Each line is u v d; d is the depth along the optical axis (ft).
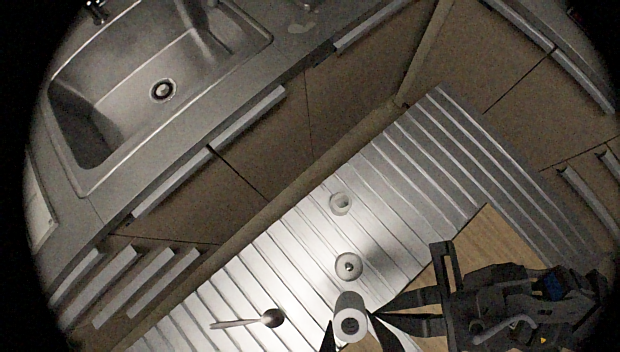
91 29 1.979
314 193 2.183
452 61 3.341
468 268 2.011
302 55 1.906
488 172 2.253
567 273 0.781
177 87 2.460
